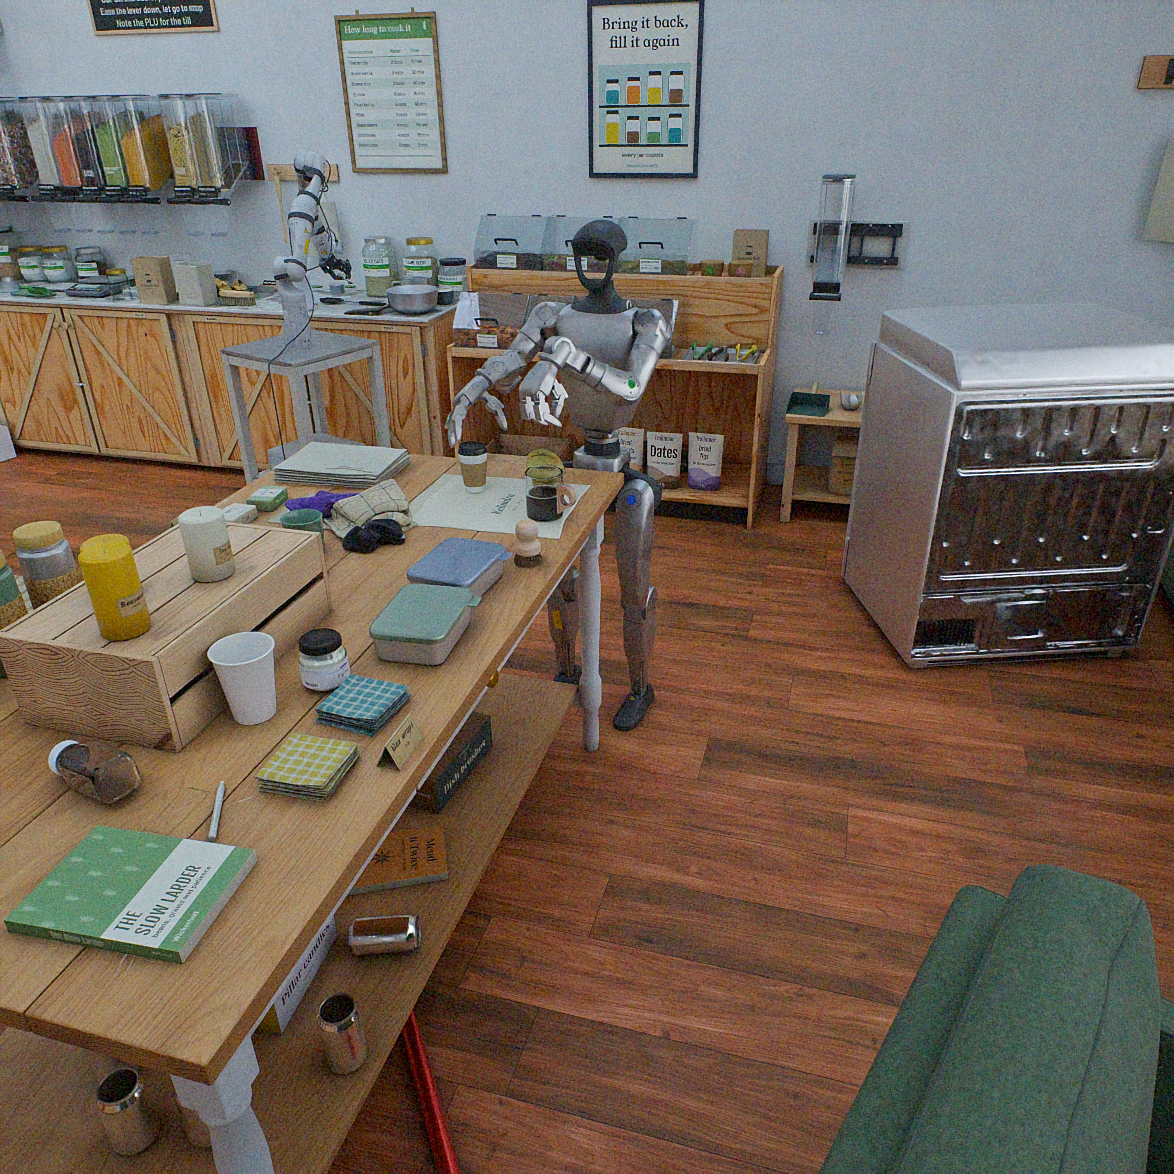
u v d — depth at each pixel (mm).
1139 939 945
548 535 1888
